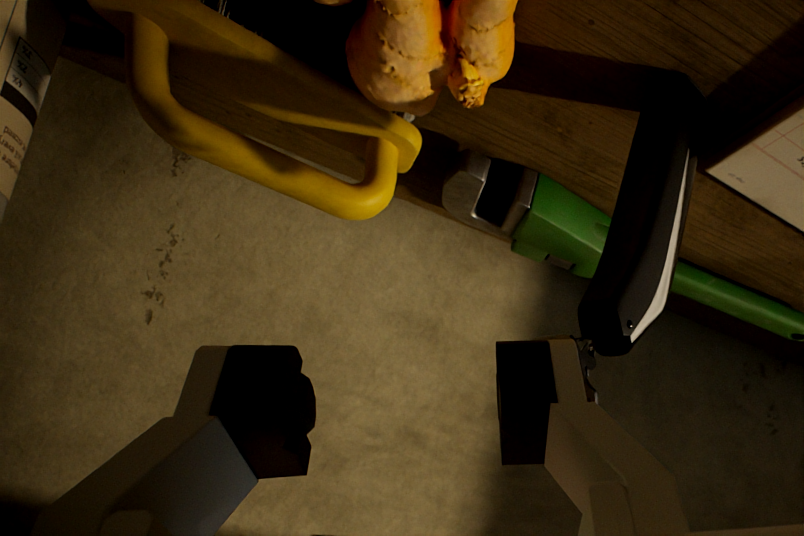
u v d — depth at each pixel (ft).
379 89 0.913
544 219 1.298
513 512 1.765
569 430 0.307
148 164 1.394
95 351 1.358
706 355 2.038
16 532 1.305
